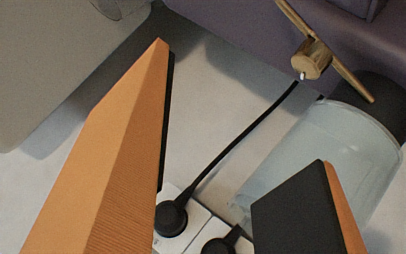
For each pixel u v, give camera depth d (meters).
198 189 0.584
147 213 0.051
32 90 0.499
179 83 0.661
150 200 0.053
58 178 0.075
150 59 0.073
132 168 0.054
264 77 0.652
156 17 0.723
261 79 0.651
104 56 0.569
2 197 0.606
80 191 0.058
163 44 0.080
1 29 0.425
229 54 0.676
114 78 0.677
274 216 0.100
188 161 0.603
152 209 0.052
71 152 0.080
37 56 0.479
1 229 0.586
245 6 0.345
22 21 0.439
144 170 0.055
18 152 0.635
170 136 0.623
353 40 0.298
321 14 0.306
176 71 0.672
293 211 0.096
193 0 0.388
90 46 0.537
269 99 0.634
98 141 0.067
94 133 0.074
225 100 0.641
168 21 0.717
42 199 0.599
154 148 0.059
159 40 0.080
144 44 0.701
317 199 0.093
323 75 0.347
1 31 0.426
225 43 0.686
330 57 0.274
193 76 0.665
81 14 0.498
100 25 0.532
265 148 0.601
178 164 0.603
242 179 0.584
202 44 0.690
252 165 0.592
